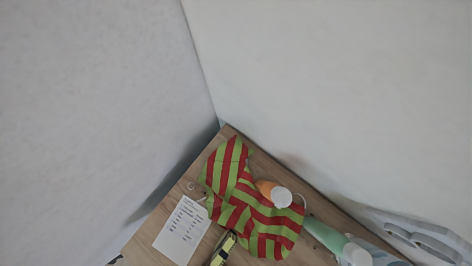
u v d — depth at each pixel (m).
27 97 0.117
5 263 0.191
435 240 0.208
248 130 0.413
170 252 0.406
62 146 0.161
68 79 0.131
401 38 0.081
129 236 0.537
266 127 0.310
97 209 0.281
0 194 0.142
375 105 0.121
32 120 0.128
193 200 0.437
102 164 0.223
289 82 0.163
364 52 0.097
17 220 0.170
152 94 0.219
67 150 0.168
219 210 0.421
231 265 0.401
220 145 0.451
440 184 0.142
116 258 1.074
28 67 0.108
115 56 0.150
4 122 0.115
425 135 0.115
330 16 0.094
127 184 0.313
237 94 0.272
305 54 0.125
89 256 0.374
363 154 0.180
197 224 0.422
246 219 0.415
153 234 0.417
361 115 0.137
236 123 0.435
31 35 0.101
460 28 0.067
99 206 0.281
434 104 0.095
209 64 0.249
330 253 0.408
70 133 0.159
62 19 0.107
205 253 0.407
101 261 0.462
